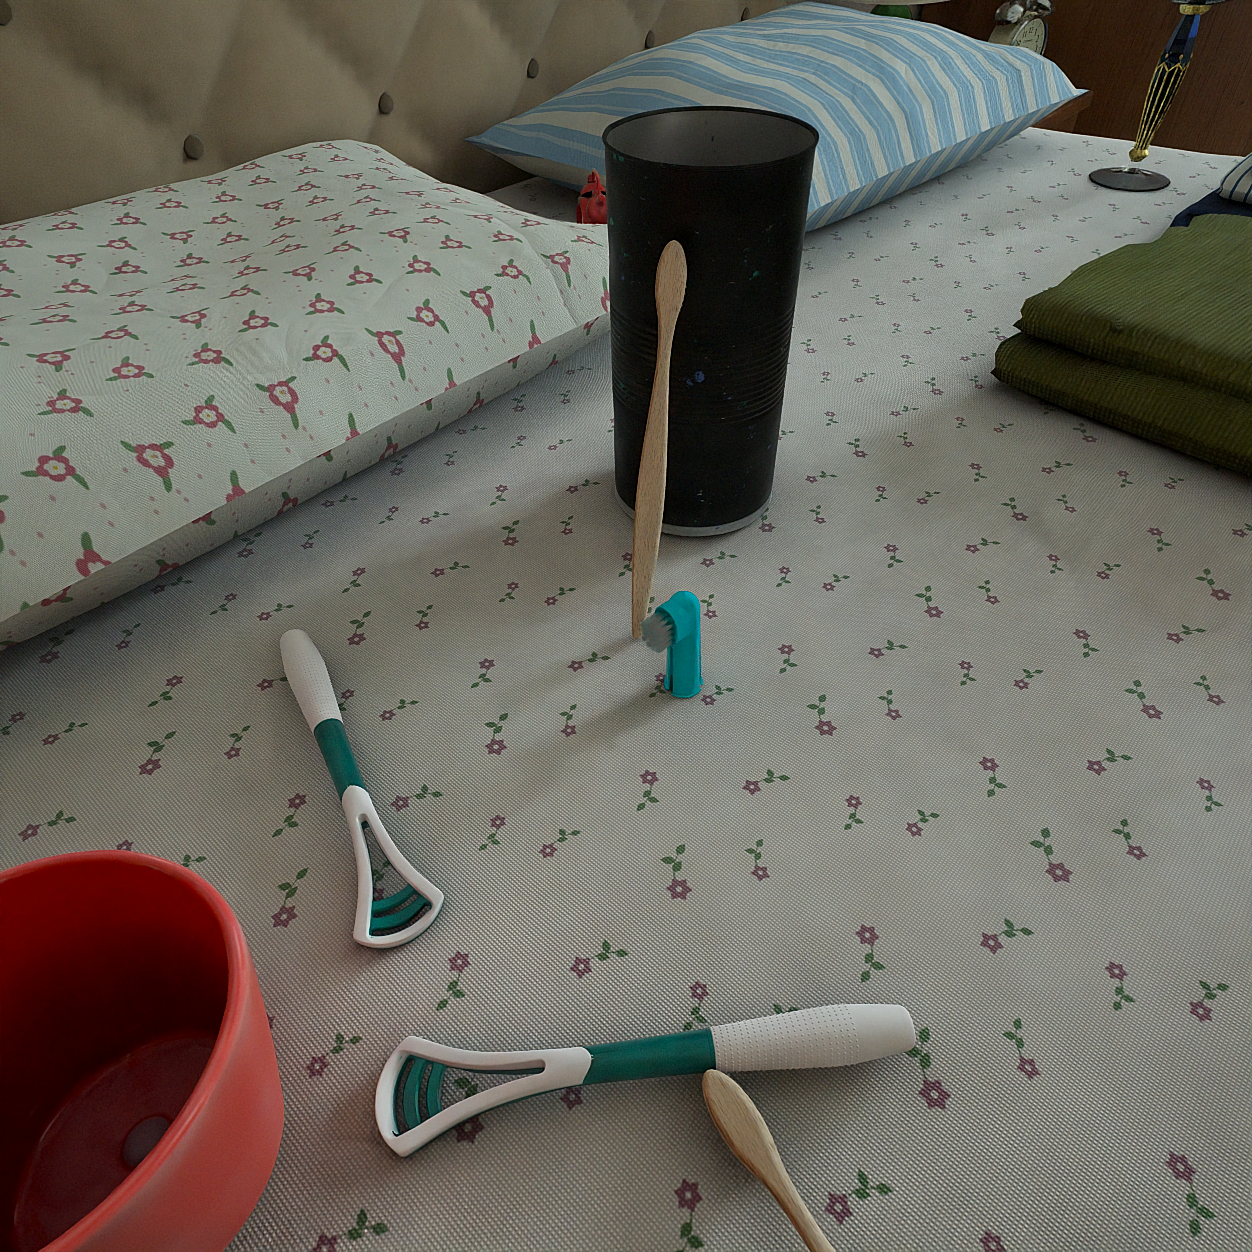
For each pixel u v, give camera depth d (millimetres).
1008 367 604
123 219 607
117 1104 277
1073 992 310
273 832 360
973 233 862
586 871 343
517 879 342
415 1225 260
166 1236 209
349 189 651
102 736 398
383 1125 273
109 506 409
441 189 673
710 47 867
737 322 411
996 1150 273
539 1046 295
